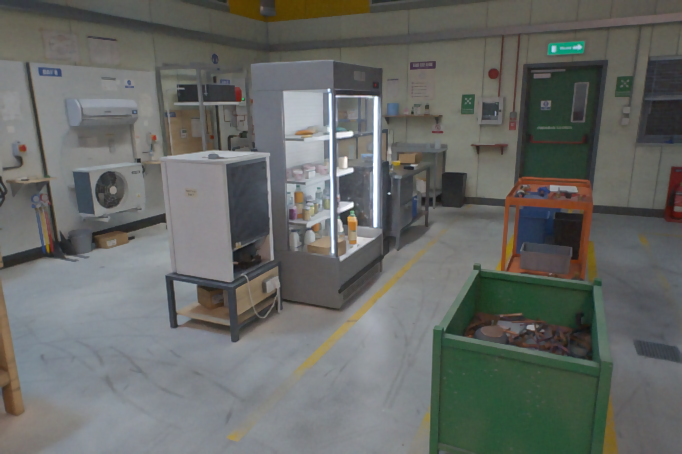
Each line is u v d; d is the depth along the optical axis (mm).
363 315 3844
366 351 3287
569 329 2777
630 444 2393
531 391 2006
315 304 3977
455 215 7202
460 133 7800
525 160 7666
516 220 4649
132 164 5854
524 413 2040
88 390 2891
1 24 4859
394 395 2793
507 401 2059
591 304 2711
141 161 6444
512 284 2885
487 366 2062
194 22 7194
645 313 3839
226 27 7842
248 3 8296
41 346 3430
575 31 6865
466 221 6832
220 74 7808
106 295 4325
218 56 7722
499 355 2017
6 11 4890
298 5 8489
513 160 7552
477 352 2067
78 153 5625
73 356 3285
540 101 7395
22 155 5002
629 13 6545
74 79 5505
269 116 3768
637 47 6565
